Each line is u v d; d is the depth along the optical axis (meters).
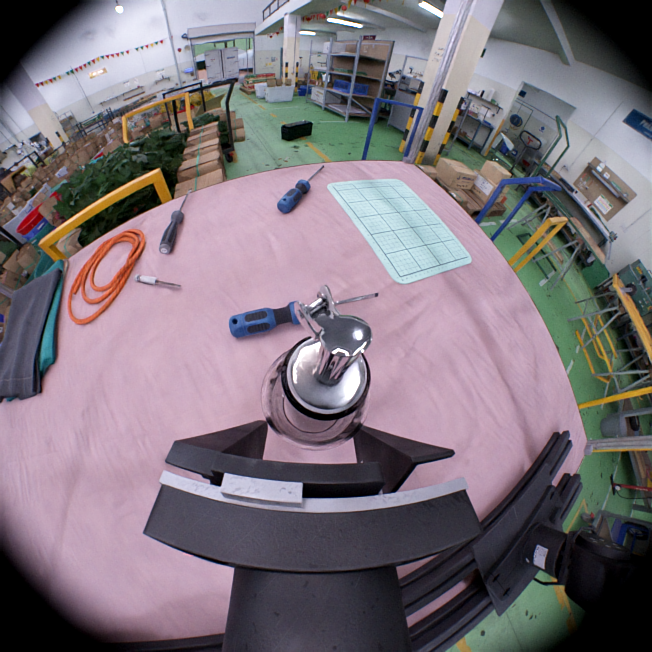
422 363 0.293
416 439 0.246
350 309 0.317
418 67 3.289
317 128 2.619
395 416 0.258
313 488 0.052
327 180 0.462
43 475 0.111
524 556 0.105
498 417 0.263
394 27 2.671
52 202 0.687
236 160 1.972
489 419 0.261
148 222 0.366
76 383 0.203
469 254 0.405
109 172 0.426
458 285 0.363
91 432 0.179
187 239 0.349
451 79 1.188
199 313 0.290
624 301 0.838
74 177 0.374
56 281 0.244
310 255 0.353
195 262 0.328
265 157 2.019
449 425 0.256
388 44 1.616
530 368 0.306
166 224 0.364
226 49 5.338
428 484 0.219
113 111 4.001
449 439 0.247
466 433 0.251
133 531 0.130
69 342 0.227
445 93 1.364
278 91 3.369
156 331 0.269
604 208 1.557
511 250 1.817
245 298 0.308
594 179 1.512
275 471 0.053
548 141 3.284
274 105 3.455
